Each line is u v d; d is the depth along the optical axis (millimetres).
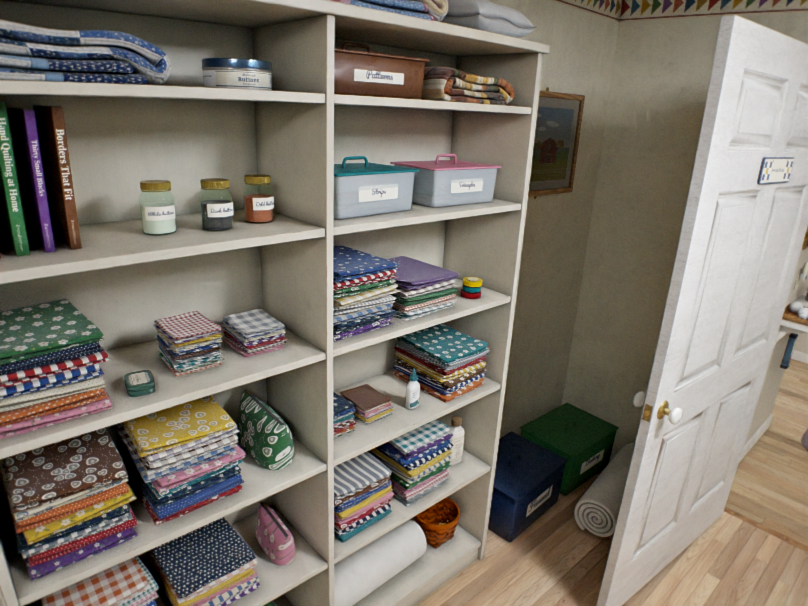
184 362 1243
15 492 1046
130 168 1256
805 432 3294
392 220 1412
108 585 1247
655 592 2123
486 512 2176
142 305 1364
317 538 1635
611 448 2871
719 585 2159
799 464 2976
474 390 1933
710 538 2416
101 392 1074
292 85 1268
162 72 979
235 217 1357
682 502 2117
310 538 1672
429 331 2016
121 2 1034
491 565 2239
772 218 1832
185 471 1253
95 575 1275
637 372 2772
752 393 2259
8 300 1159
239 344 1372
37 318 1104
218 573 1386
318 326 1386
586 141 2578
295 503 1703
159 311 1399
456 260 2034
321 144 1225
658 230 2553
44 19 1062
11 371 948
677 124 2394
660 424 1727
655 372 1637
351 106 1619
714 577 2199
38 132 1062
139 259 1011
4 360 936
